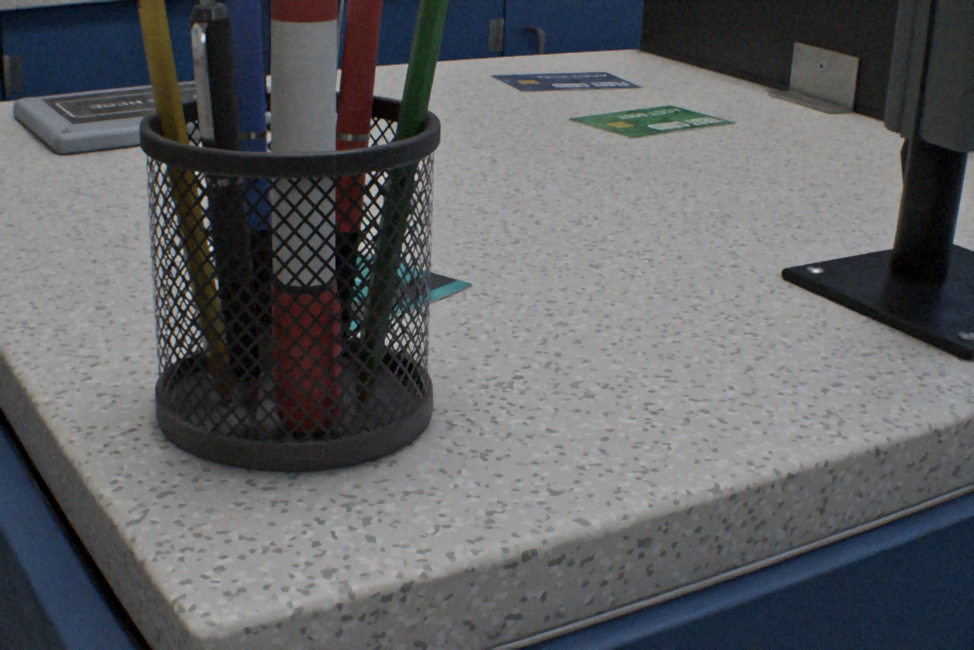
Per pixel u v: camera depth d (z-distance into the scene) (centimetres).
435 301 49.7
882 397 43.2
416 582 32.2
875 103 84.2
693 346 46.7
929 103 46.3
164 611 31.1
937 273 52.9
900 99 47.5
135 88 78.5
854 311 50.7
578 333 47.3
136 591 33.3
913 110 47.1
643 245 57.1
